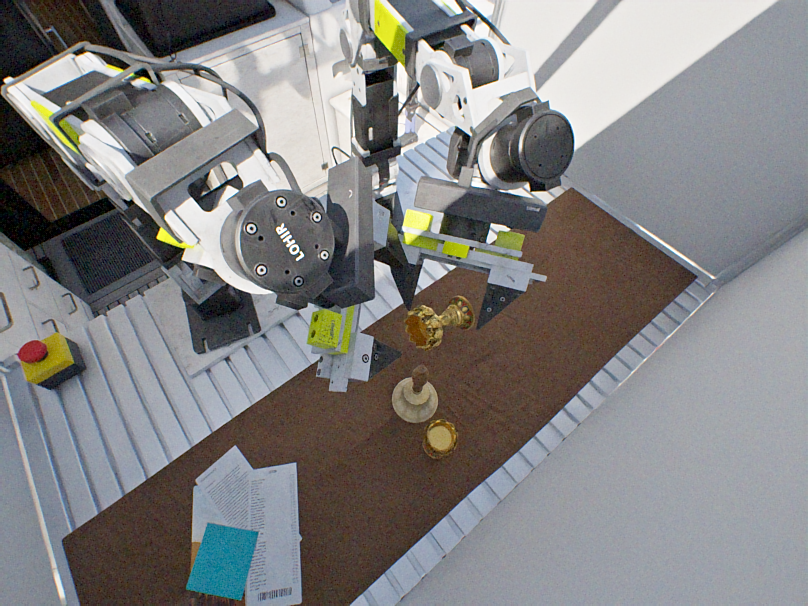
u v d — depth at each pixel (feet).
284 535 1.889
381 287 2.614
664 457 0.911
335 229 0.874
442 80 1.227
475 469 2.032
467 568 1.376
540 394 2.229
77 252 6.574
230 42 4.716
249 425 2.161
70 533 1.908
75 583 1.805
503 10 2.778
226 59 4.754
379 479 2.014
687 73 2.136
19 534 1.787
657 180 2.576
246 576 1.804
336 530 1.900
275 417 2.181
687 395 1.171
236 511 1.942
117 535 1.901
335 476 2.023
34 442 2.131
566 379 2.272
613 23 2.291
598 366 2.310
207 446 2.107
